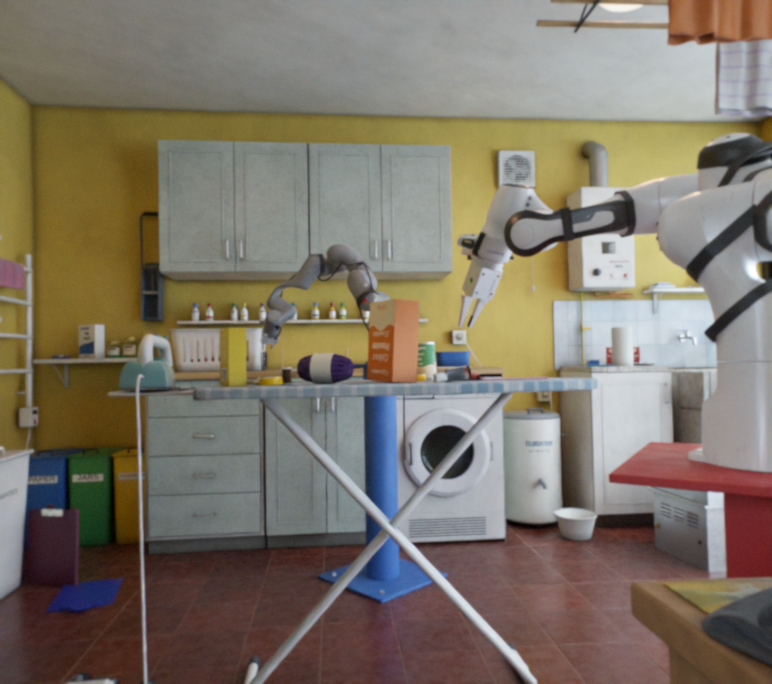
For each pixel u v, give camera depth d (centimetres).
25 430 336.0
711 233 81.9
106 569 278.9
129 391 159.7
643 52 299.5
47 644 206.5
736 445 79.5
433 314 369.3
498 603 231.6
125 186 354.0
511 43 287.8
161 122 356.7
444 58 300.6
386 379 159.6
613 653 192.2
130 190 354.2
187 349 307.6
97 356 334.5
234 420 298.2
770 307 77.8
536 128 378.0
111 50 290.3
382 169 336.0
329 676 180.3
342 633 208.2
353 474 303.1
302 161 332.0
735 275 80.2
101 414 349.9
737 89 209.3
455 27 273.2
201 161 326.9
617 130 382.9
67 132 351.7
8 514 250.2
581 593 240.6
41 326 347.9
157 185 355.7
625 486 330.4
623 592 241.3
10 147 326.2
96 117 353.3
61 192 350.6
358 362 364.4
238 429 298.3
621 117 378.4
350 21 267.1
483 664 185.9
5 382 316.4
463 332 365.9
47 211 349.7
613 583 250.9
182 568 277.5
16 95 334.3
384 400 255.9
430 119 371.8
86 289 350.7
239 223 328.0
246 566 278.3
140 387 151.6
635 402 332.0
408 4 255.3
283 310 273.7
